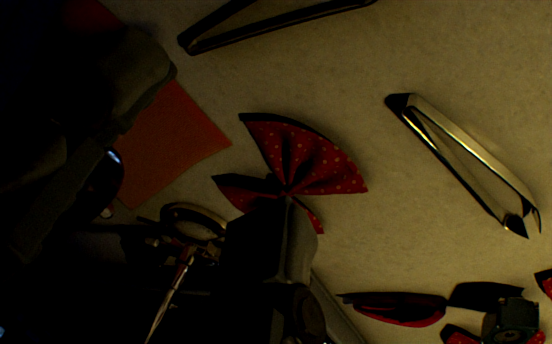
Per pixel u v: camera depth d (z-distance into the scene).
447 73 0.176
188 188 0.312
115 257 0.479
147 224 0.381
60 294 1.479
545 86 0.159
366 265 0.305
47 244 0.284
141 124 0.275
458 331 0.333
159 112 0.260
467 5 0.150
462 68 0.171
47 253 0.285
